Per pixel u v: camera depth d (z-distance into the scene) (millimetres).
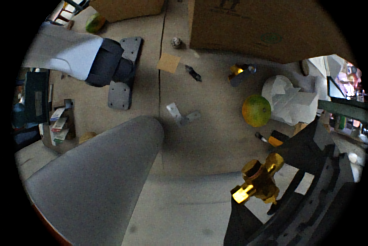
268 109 210
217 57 241
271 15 69
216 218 168
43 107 197
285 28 82
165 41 225
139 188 92
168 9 197
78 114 251
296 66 244
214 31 152
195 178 311
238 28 130
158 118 269
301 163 64
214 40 188
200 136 284
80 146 63
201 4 82
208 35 169
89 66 91
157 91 255
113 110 258
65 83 218
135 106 260
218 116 275
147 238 112
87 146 67
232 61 244
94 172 52
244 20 103
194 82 254
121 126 136
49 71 177
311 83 258
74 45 51
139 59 233
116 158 80
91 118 258
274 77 226
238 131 286
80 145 65
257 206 178
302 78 254
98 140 83
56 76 199
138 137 134
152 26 210
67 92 228
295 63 241
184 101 263
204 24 131
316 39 56
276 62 243
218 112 272
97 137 88
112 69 135
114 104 244
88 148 65
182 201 221
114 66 136
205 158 299
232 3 71
